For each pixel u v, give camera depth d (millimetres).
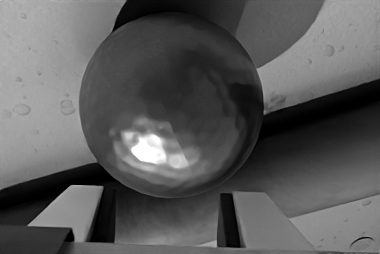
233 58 155
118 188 205
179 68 149
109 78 152
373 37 197
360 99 215
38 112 191
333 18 188
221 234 106
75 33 174
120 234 200
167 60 149
